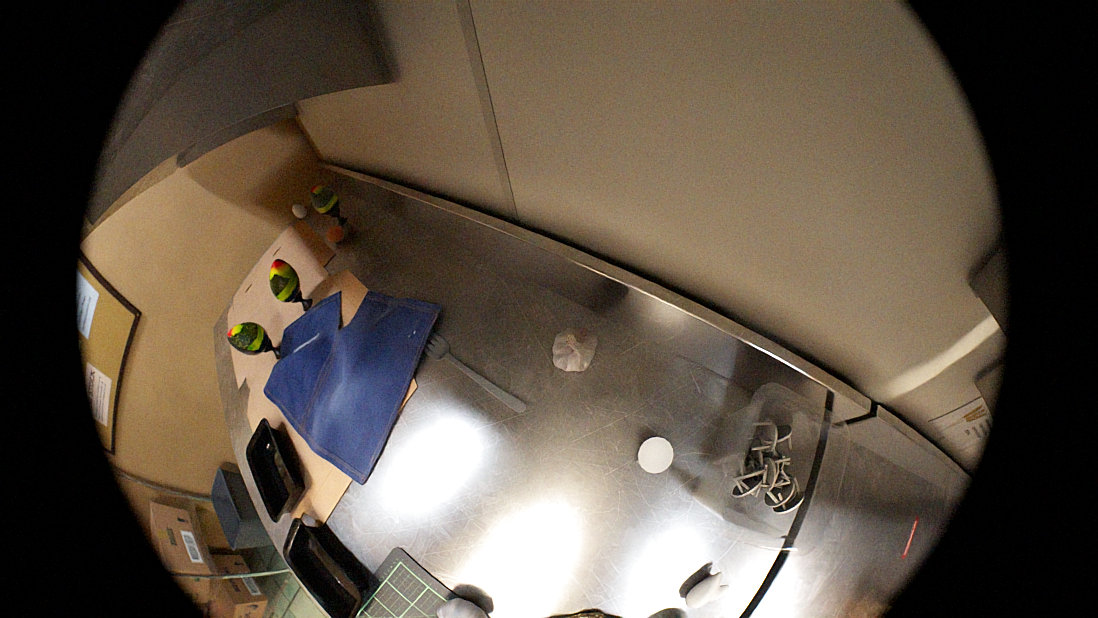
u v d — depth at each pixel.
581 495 0.256
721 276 0.241
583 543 0.223
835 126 0.080
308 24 0.116
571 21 0.129
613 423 0.298
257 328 0.328
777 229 0.164
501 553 0.222
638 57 0.132
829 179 0.106
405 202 0.459
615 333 0.361
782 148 0.119
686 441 0.272
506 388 0.336
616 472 0.266
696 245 0.234
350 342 0.366
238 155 0.435
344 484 0.264
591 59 0.150
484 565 0.213
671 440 0.276
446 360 0.364
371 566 0.198
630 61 0.137
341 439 0.298
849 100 0.060
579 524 0.237
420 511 0.252
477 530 0.239
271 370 0.371
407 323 0.388
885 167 0.065
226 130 0.297
